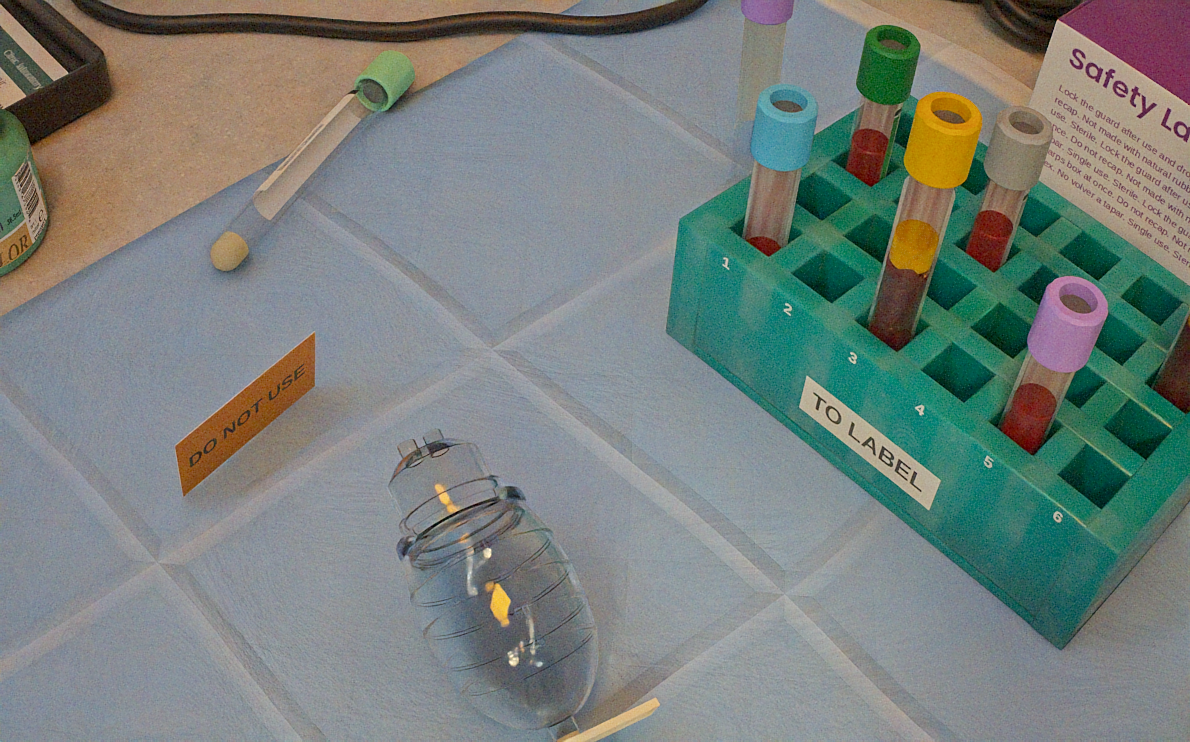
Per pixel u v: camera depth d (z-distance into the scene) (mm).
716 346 391
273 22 496
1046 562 329
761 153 345
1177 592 354
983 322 359
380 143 457
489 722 324
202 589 343
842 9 522
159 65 487
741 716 328
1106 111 395
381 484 368
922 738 325
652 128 468
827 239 371
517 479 371
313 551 353
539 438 380
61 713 317
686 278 384
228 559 350
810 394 369
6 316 401
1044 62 404
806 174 387
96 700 320
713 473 375
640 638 341
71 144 457
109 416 378
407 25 493
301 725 320
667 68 490
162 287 411
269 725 320
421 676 331
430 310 409
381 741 319
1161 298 369
